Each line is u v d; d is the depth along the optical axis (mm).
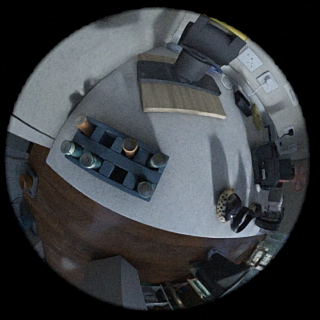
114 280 389
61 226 662
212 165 176
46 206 636
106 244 790
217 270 611
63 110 103
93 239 760
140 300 236
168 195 149
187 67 124
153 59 162
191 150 167
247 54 112
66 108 107
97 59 91
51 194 692
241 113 237
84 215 785
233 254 1251
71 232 692
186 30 51
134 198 136
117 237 839
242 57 141
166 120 162
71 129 122
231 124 209
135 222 913
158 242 937
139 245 881
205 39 52
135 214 134
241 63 172
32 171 593
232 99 234
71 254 598
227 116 209
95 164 90
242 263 1313
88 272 435
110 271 512
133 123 148
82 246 694
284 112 171
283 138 272
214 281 435
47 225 578
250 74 186
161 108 149
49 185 698
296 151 208
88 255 684
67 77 69
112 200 128
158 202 144
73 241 670
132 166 116
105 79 143
